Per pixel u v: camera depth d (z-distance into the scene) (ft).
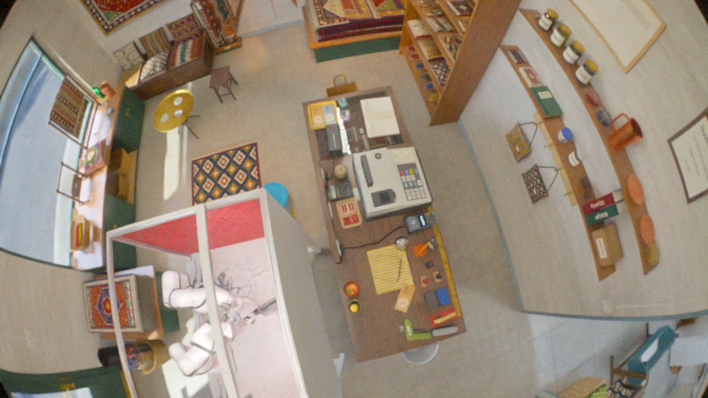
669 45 1.451
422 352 6.954
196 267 5.152
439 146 8.954
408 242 5.005
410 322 4.728
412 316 4.758
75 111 6.129
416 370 7.040
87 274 6.384
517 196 6.807
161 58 8.873
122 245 7.198
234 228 4.281
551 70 4.356
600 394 5.186
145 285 6.317
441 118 8.790
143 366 6.009
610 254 3.423
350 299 4.861
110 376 5.628
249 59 10.224
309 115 5.881
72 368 4.193
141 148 9.184
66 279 5.321
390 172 4.872
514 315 7.383
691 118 1.530
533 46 4.592
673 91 1.753
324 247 8.074
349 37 9.176
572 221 4.841
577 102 3.963
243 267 5.159
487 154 7.887
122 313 5.708
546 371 6.776
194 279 4.738
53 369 3.340
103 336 6.042
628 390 5.964
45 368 3.004
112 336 6.072
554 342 7.042
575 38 3.402
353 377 7.016
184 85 9.988
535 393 6.581
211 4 6.766
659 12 1.297
